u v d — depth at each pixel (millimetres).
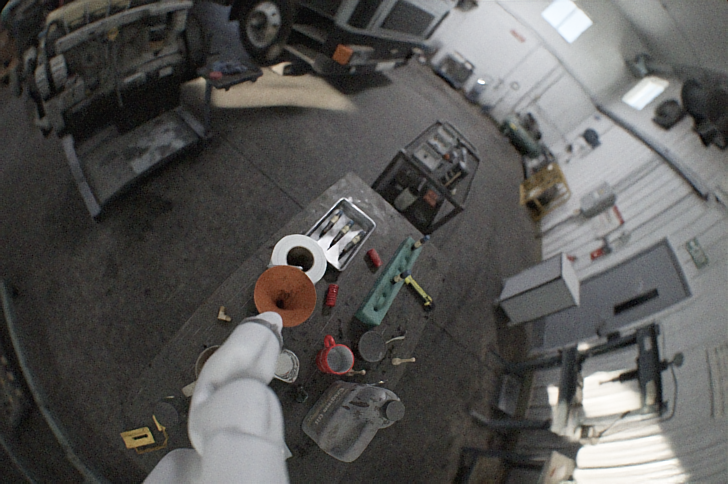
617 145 2871
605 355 1529
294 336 663
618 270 1938
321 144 2283
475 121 5182
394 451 1372
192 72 1025
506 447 1743
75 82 354
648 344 919
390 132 2967
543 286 1987
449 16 4600
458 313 2187
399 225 1045
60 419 390
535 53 4196
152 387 408
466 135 4324
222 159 1704
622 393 1107
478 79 5574
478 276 2561
